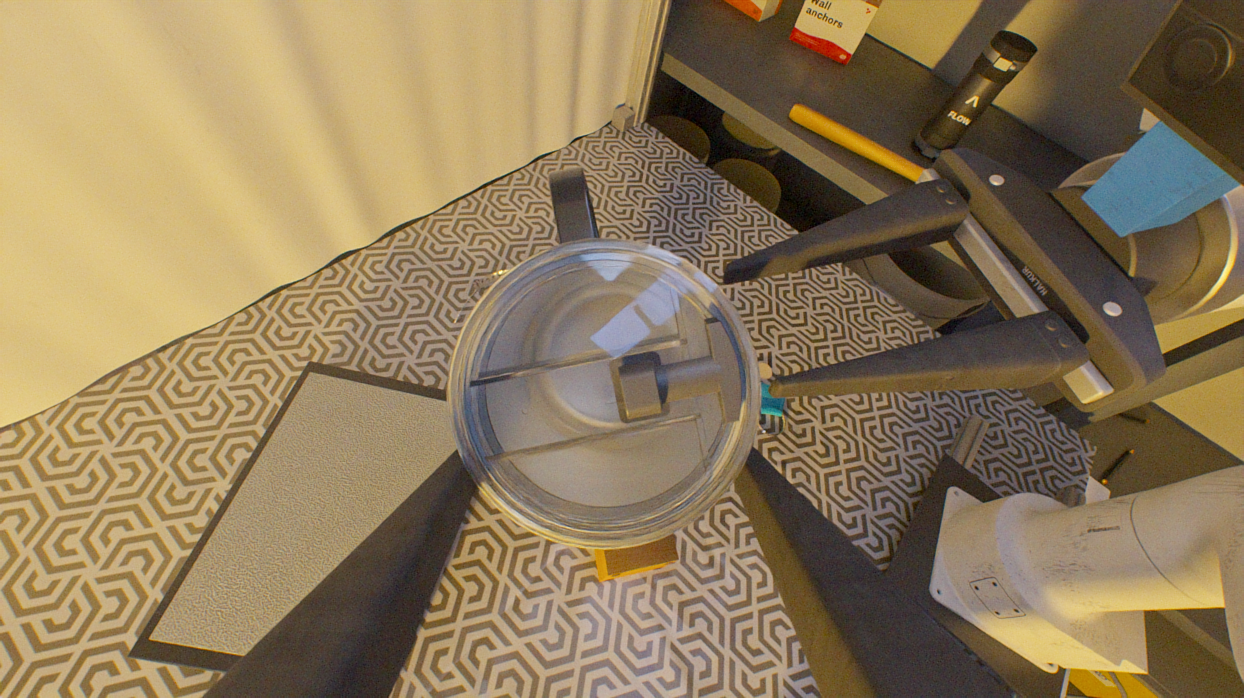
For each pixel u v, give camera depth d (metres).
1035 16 0.822
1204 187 0.159
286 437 0.425
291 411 0.437
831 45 0.879
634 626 0.434
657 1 0.661
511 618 0.420
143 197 0.391
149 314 0.457
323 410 0.443
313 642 0.075
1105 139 0.856
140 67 0.339
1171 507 0.335
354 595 0.085
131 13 0.318
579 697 0.400
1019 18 0.836
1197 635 0.798
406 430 0.447
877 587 0.088
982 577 0.443
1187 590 0.328
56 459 0.420
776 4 0.927
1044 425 0.645
